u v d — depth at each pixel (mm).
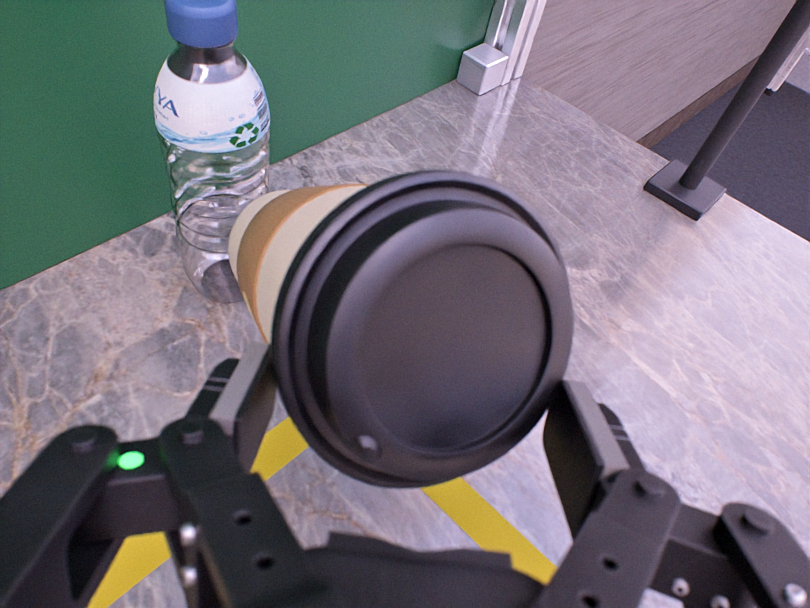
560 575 87
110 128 392
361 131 583
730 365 453
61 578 94
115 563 309
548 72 1040
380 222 133
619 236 533
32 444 343
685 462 394
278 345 132
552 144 613
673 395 428
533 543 345
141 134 412
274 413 376
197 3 275
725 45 1813
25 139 355
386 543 98
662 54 1431
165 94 302
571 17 973
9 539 88
